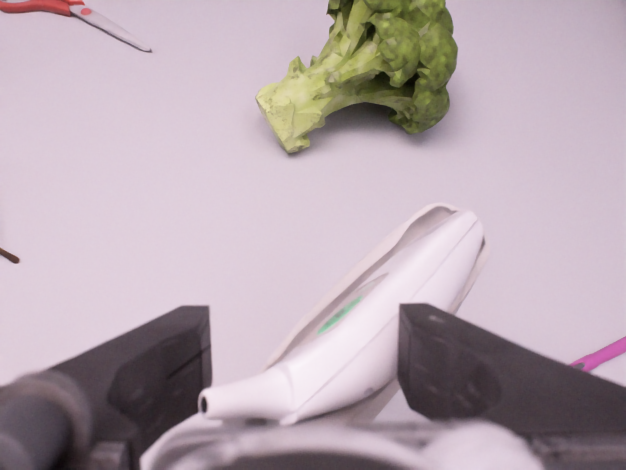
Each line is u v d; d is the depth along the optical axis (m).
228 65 0.535
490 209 0.449
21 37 0.545
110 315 0.378
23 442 0.072
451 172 0.470
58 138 0.469
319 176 0.460
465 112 0.514
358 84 0.445
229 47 0.551
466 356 0.127
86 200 0.433
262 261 0.409
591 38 0.594
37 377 0.083
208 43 0.553
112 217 0.425
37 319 0.373
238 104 0.504
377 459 0.057
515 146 0.492
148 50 0.536
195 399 0.147
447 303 0.193
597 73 0.559
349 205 0.444
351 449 0.059
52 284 0.389
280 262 0.410
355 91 0.444
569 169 0.479
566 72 0.557
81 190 0.438
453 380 0.133
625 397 0.101
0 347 0.361
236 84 0.520
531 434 0.089
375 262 0.226
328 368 0.154
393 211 0.443
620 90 0.546
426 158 0.478
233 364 0.363
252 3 0.597
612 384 0.106
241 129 0.486
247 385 0.145
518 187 0.464
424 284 0.185
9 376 0.350
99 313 0.378
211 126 0.486
